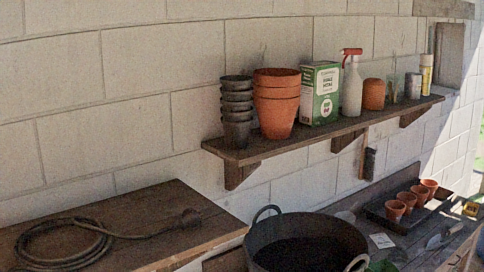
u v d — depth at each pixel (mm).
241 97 1202
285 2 1393
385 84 1653
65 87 1021
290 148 1297
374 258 1643
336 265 1352
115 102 1120
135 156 1202
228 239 1009
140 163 1222
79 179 1113
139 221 1056
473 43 2488
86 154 1105
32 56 945
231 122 1229
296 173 1658
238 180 1362
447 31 2453
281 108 1277
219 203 1449
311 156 1687
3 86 917
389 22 1797
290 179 1645
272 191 1599
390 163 2111
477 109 2791
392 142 2068
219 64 1297
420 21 1969
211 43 1258
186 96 1255
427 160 2401
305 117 1461
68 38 991
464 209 1929
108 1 1029
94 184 1143
